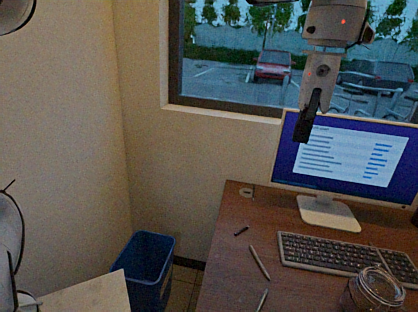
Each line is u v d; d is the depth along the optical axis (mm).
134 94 1035
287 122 806
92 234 1009
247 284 633
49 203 745
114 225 1190
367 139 779
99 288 592
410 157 775
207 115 1013
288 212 936
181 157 1130
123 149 1158
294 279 660
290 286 639
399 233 879
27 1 200
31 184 668
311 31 361
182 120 1046
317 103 405
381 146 779
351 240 822
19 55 576
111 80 969
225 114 1047
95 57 850
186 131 1065
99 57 872
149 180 1229
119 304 561
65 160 784
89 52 816
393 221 943
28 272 707
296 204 991
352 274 677
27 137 633
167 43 1004
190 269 1461
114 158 1088
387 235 863
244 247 751
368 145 785
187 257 1433
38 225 716
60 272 847
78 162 849
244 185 1094
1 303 249
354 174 830
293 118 797
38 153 675
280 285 639
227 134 1034
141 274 1312
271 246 764
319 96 392
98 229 1050
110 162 1060
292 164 858
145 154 1162
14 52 563
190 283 1376
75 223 886
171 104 1128
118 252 1283
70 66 741
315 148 821
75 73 767
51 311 534
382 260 730
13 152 600
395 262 720
